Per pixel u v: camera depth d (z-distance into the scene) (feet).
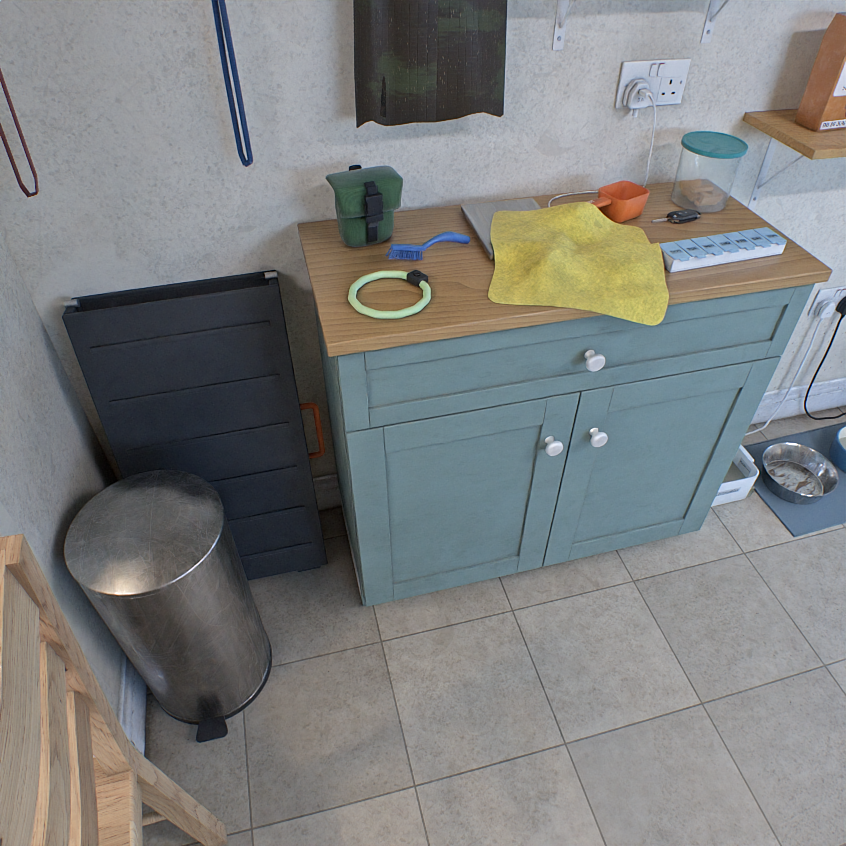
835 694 4.683
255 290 4.043
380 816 4.130
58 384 4.237
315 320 4.659
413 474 4.024
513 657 4.930
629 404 4.059
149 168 3.681
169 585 3.429
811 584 5.373
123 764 2.905
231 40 3.167
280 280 4.375
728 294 3.577
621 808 4.154
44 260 3.875
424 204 4.266
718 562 5.545
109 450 4.973
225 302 4.036
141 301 4.158
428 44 3.364
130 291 4.115
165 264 4.093
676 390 4.083
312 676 4.822
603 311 3.370
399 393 3.544
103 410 4.217
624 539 5.166
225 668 4.206
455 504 4.336
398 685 4.772
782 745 4.426
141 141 3.573
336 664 4.892
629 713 4.609
